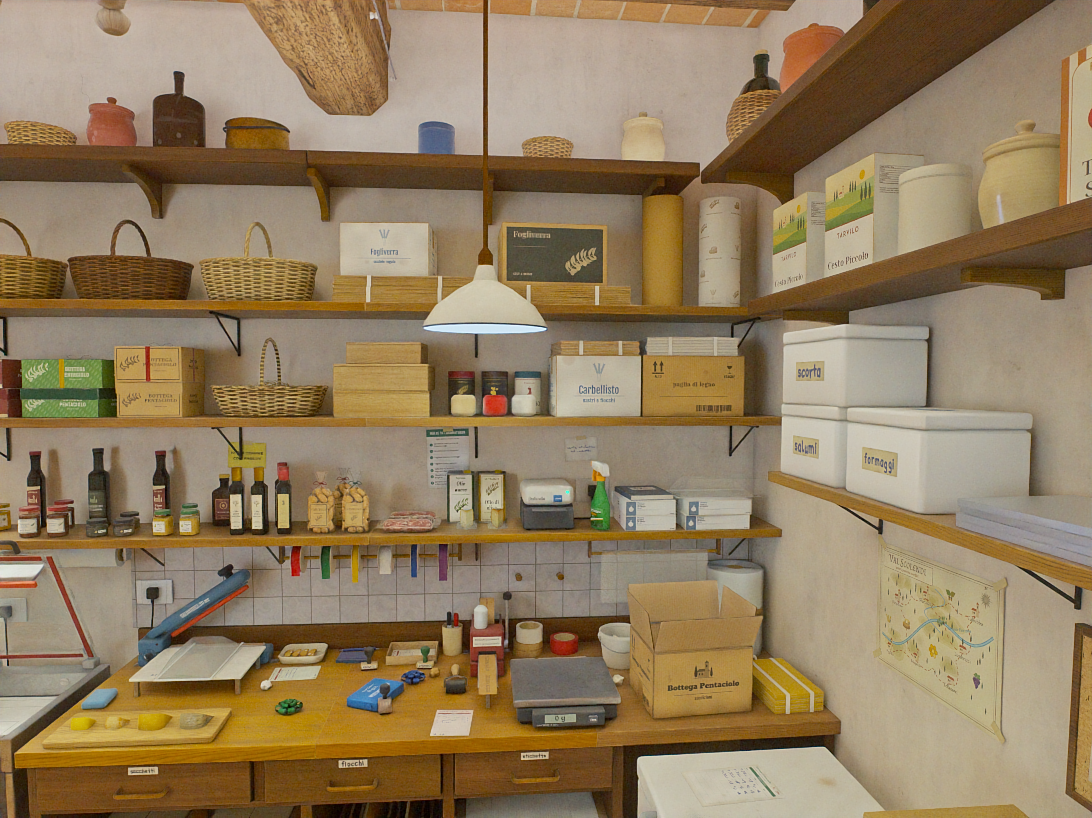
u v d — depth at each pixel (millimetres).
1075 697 1156
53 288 2193
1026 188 1095
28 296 2135
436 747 1860
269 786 1834
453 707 2046
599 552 2327
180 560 2431
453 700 2092
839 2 1964
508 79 2470
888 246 1513
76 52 2332
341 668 2322
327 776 1847
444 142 2281
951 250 1145
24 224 2342
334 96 2267
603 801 2091
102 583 2422
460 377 2383
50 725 1907
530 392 2409
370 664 2307
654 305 2362
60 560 2247
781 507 2371
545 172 2251
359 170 2239
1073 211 903
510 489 2540
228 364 2427
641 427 2574
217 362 2423
